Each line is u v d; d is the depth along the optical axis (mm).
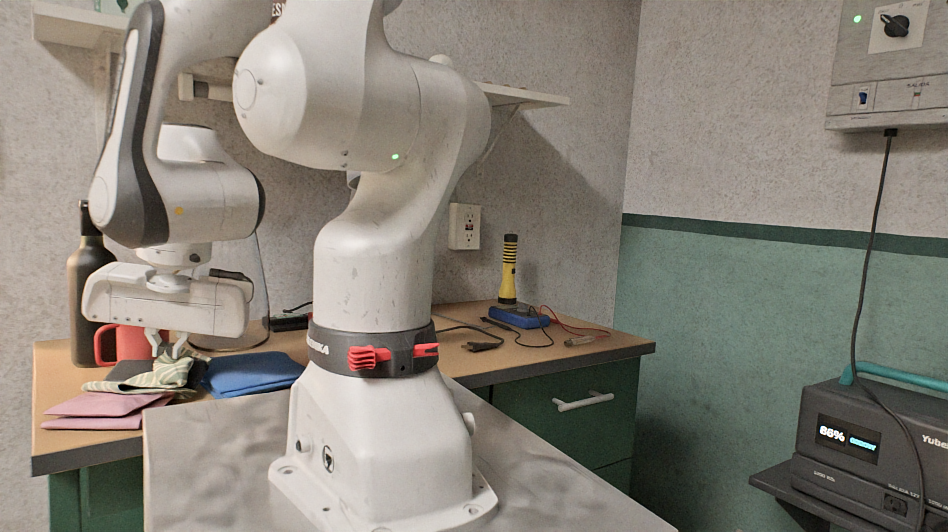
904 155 1281
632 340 1253
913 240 1275
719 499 1666
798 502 1246
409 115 500
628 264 1883
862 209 1347
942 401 1194
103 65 1049
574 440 1190
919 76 1177
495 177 1581
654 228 1798
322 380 525
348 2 474
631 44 1806
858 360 1368
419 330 538
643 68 1808
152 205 628
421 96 508
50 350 1004
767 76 1506
